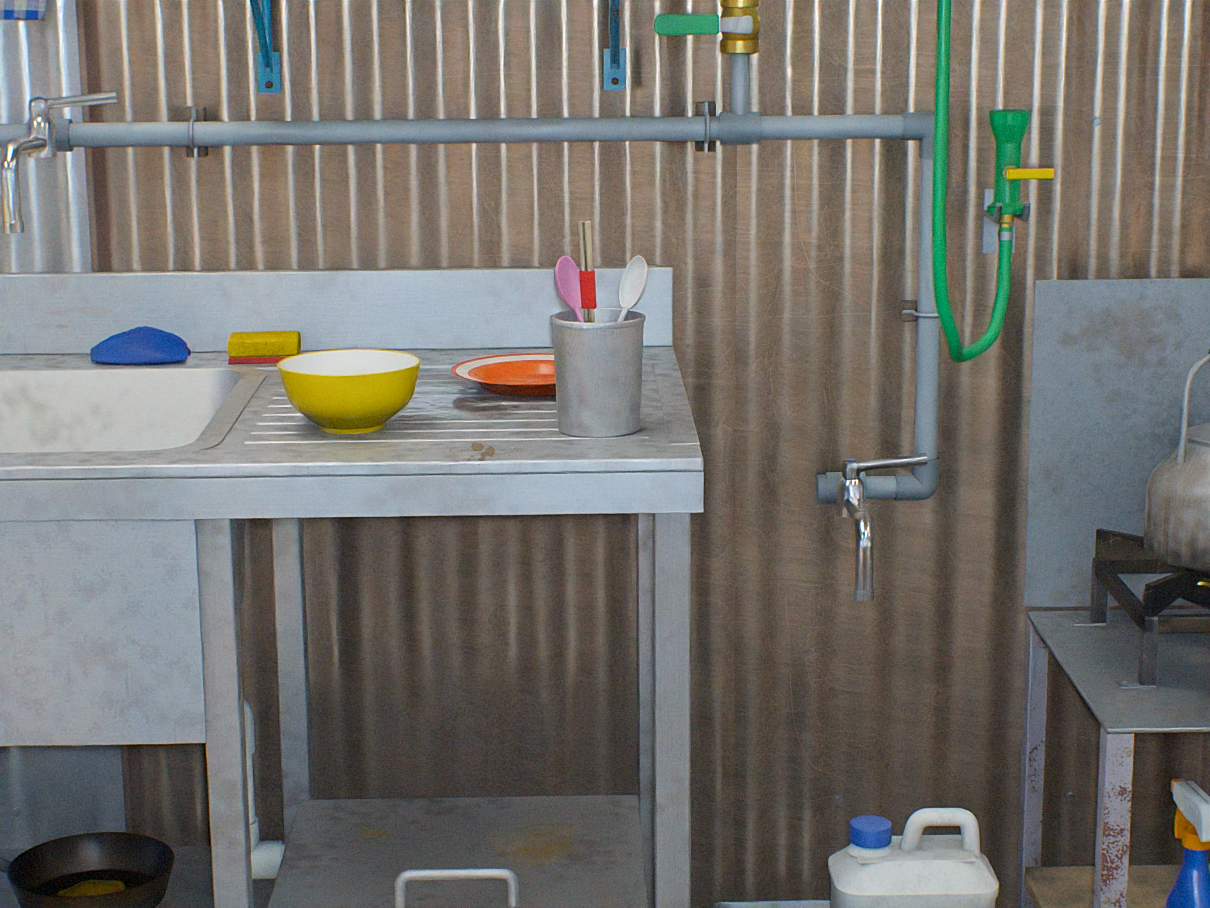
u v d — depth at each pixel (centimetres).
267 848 266.7
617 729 297.3
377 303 280.5
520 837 260.2
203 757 296.6
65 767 297.3
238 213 280.7
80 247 281.1
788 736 298.3
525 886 246.8
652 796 291.0
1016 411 289.1
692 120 273.9
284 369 233.8
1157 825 300.8
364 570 290.9
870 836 263.3
